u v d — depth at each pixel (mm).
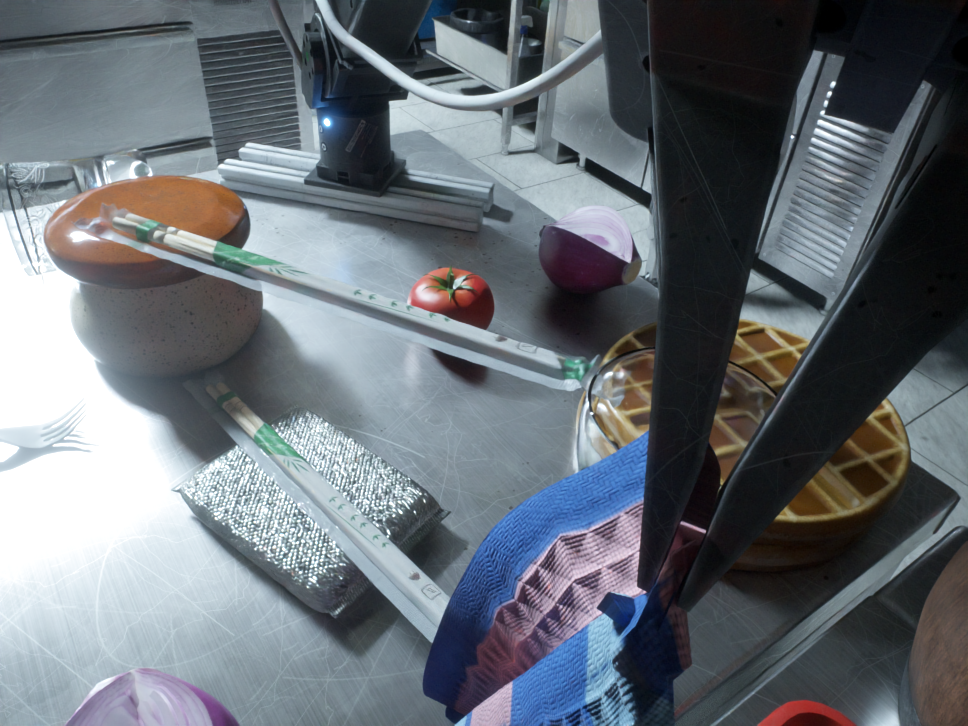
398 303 291
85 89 1651
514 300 560
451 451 435
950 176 77
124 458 415
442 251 609
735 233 83
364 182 634
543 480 421
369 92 582
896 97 101
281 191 657
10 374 462
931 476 443
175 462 415
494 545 123
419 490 385
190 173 1891
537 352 277
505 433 449
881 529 409
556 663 105
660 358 85
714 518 82
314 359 492
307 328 517
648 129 130
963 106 81
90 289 436
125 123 1737
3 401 444
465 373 490
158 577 358
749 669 356
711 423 83
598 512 108
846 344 79
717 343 83
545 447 442
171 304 440
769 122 83
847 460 396
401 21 492
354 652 334
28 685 314
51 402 445
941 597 290
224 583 357
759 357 459
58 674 318
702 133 85
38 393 451
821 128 1919
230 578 360
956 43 97
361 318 287
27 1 1507
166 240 310
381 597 357
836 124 1882
